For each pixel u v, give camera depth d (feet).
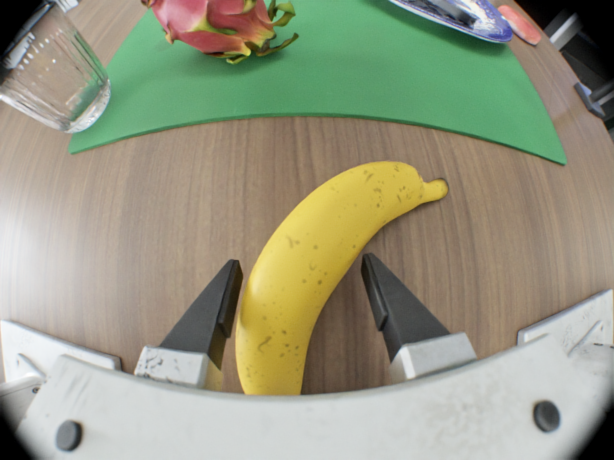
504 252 0.393
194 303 0.240
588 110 0.533
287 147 0.425
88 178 0.417
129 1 0.633
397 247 0.393
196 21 0.304
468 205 0.410
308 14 0.508
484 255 0.392
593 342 0.283
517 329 0.361
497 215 0.408
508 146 0.441
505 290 0.378
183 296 0.373
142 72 0.465
